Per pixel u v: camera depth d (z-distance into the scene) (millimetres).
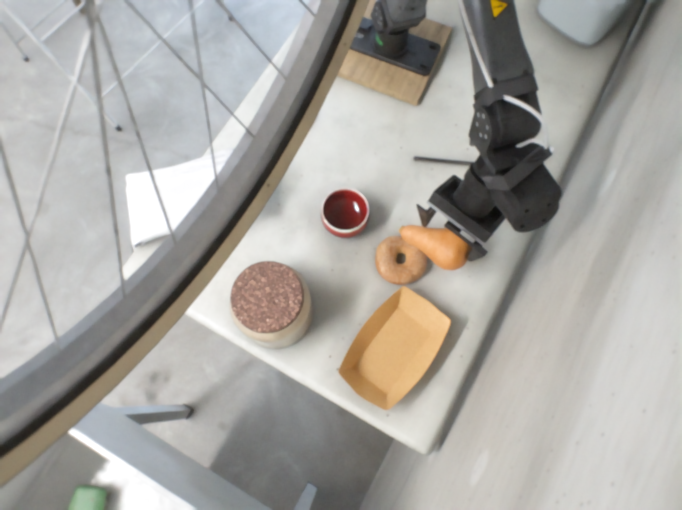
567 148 964
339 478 1471
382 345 852
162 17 1969
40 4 1990
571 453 387
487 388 739
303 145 967
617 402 360
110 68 1899
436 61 1008
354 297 877
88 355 318
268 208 928
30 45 1931
